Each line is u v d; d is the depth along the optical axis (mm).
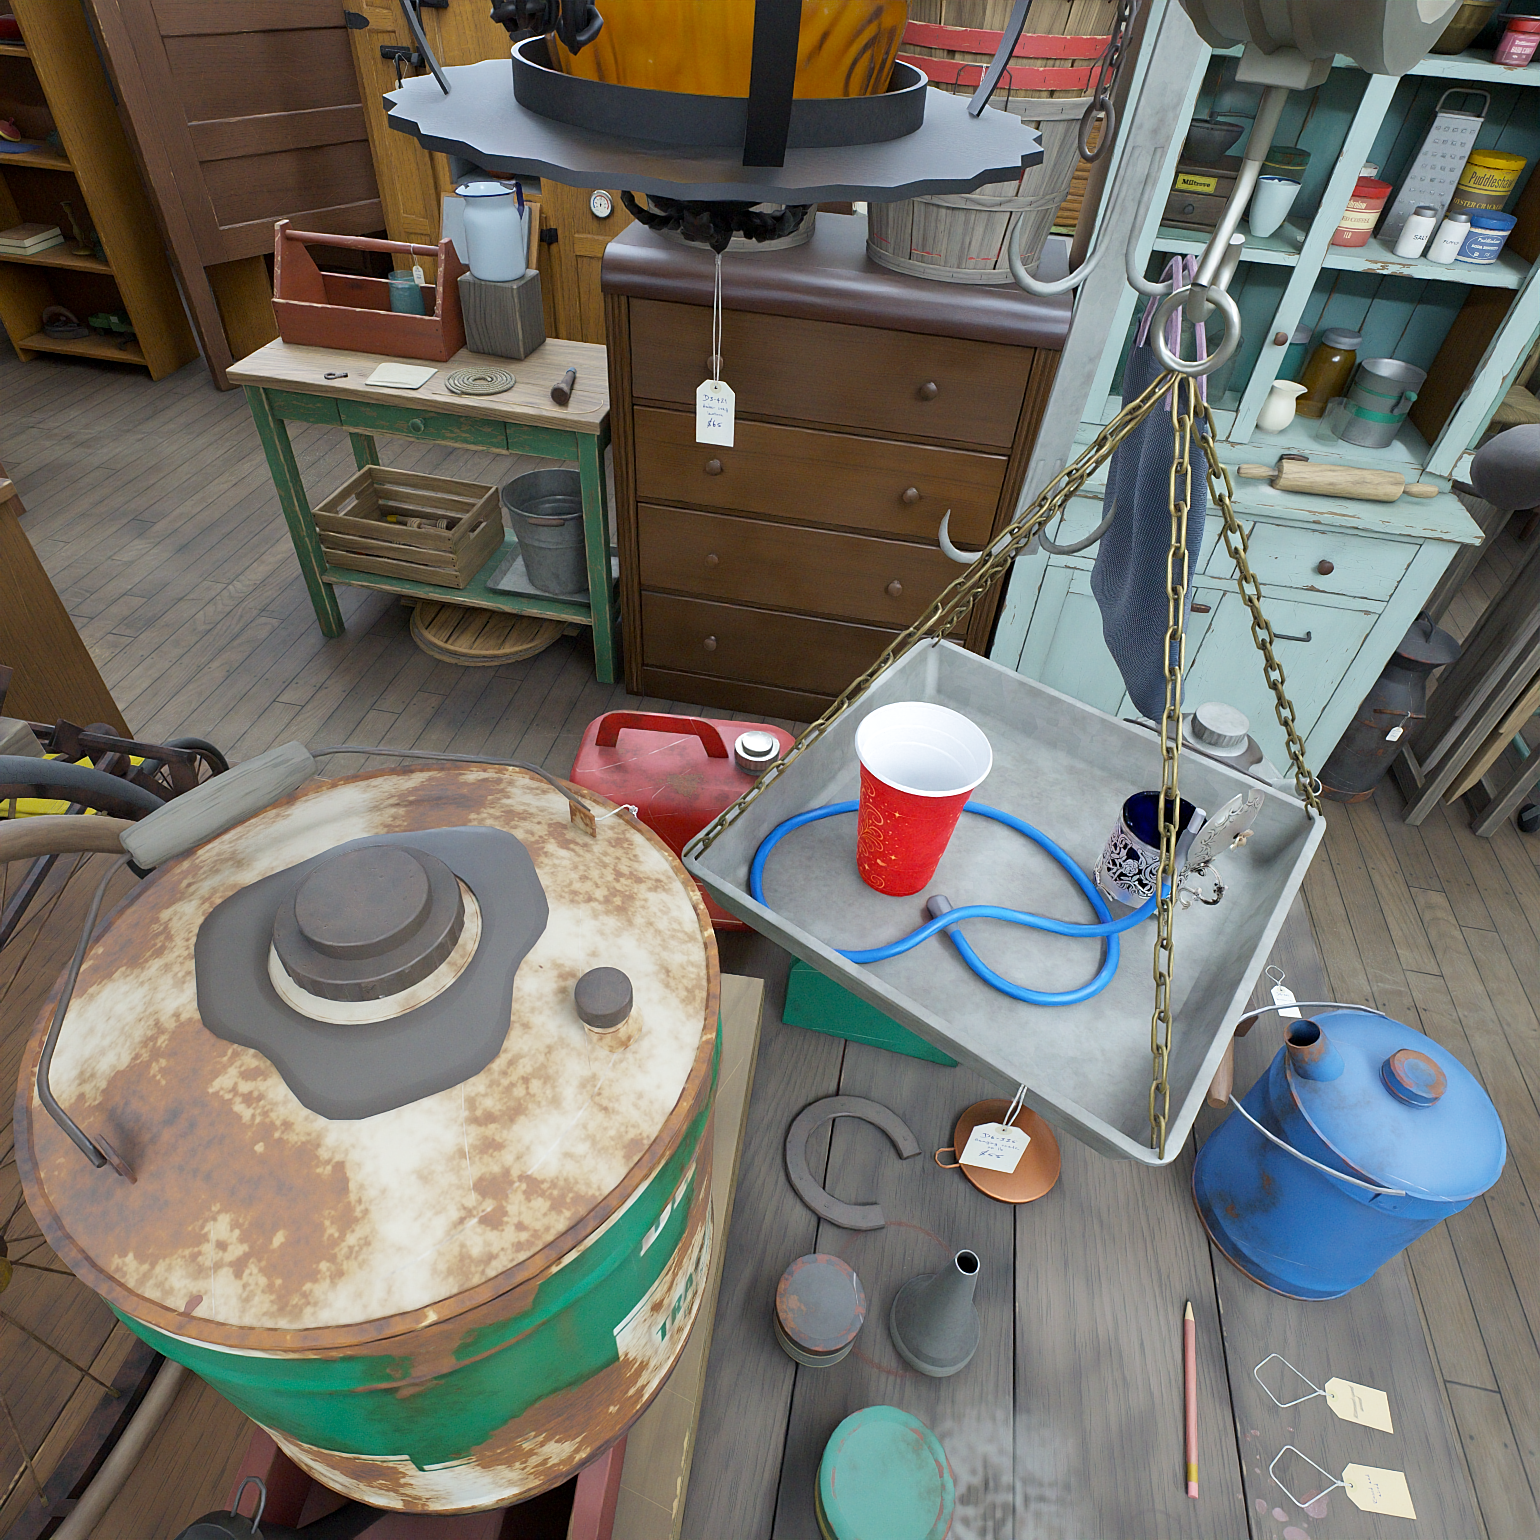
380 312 2270
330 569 2650
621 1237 399
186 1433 764
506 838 474
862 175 495
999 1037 544
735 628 2428
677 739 1054
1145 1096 521
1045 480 749
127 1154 367
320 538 2593
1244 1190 839
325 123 3737
